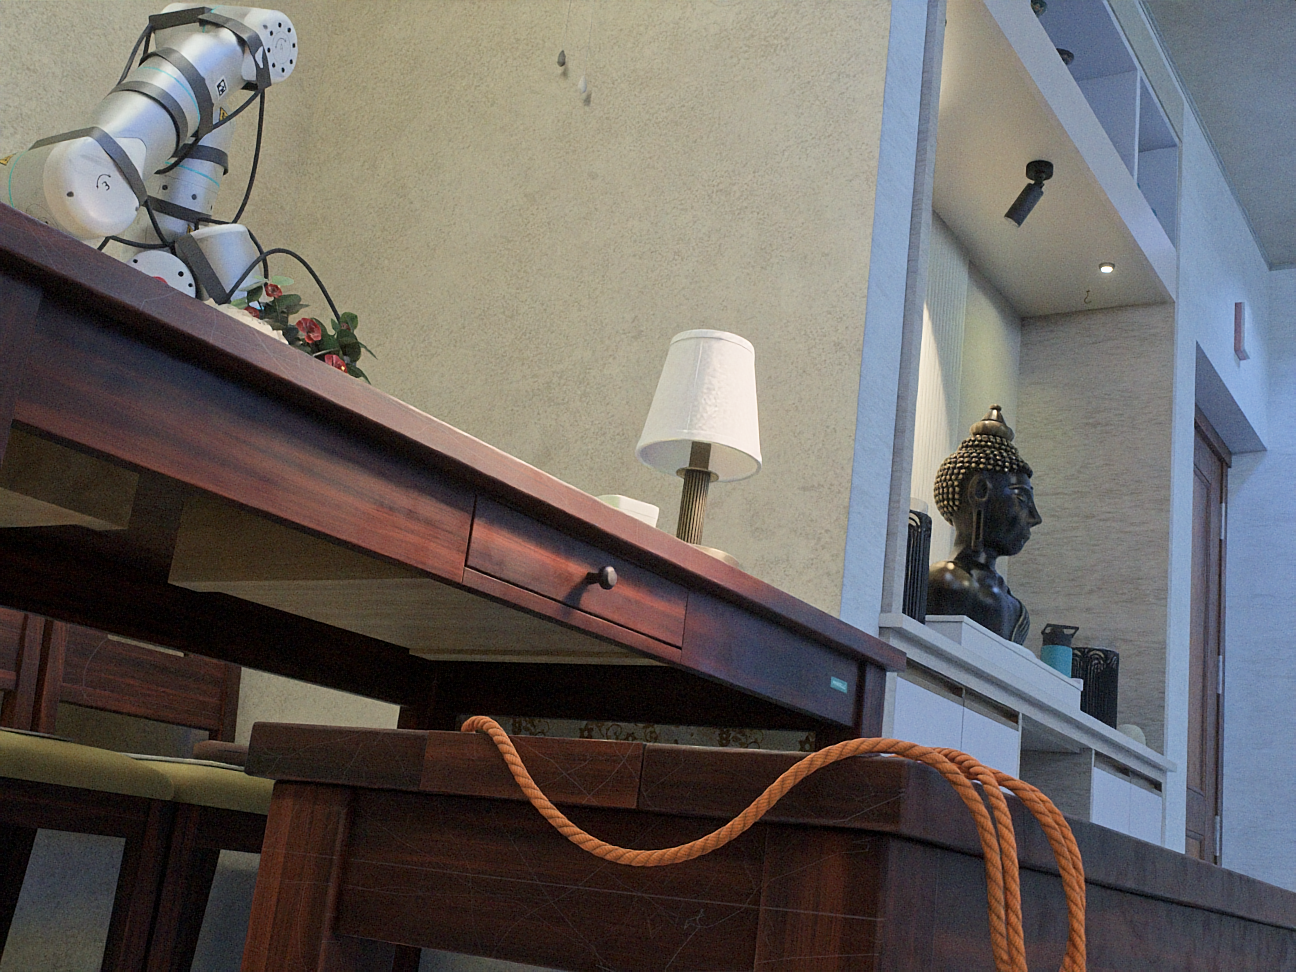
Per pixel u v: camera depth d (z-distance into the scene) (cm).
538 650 172.1
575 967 68.0
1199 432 484.8
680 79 268.6
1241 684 493.9
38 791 197.1
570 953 68.4
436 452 127.2
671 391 180.7
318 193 315.2
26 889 257.1
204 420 109.5
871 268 235.7
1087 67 379.2
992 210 362.1
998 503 315.5
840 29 252.1
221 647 211.8
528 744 70.9
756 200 251.2
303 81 321.7
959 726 253.3
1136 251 373.2
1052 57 315.6
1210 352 441.4
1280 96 424.8
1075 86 329.0
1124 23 366.0
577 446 256.9
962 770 71.5
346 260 304.1
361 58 320.6
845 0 253.3
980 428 325.0
